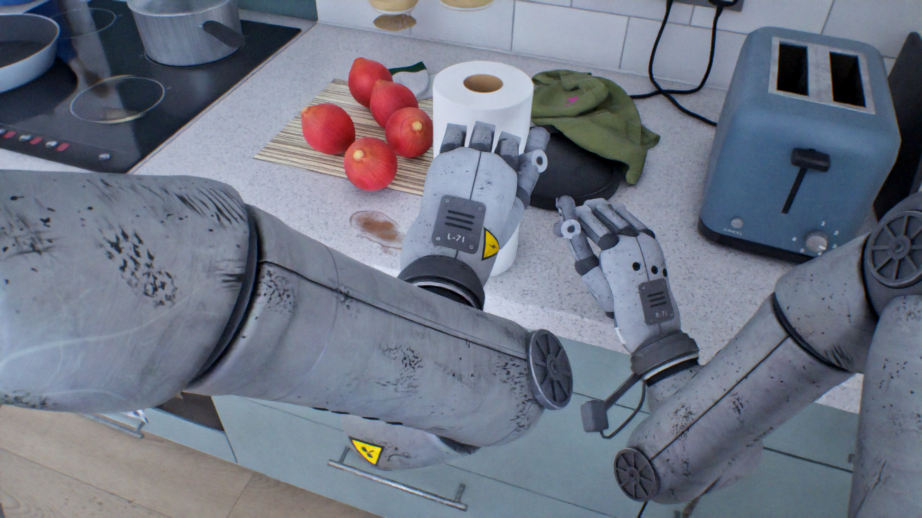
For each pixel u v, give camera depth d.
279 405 1.165
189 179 0.222
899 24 0.967
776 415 0.443
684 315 0.726
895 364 0.323
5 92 1.068
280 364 0.232
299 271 0.233
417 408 0.293
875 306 0.356
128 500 1.496
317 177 0.909
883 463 0.315
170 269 0.194
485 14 1.176
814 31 1.014
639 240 0.618
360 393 0.266
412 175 0.913
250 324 0.216
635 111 1.023
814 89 0.726
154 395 0.204
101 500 1.494
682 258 0.796
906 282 0.326
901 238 0.334
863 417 0.339
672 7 1.063
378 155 0.832
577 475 0.994
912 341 0.318
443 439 0.364
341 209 0.857
